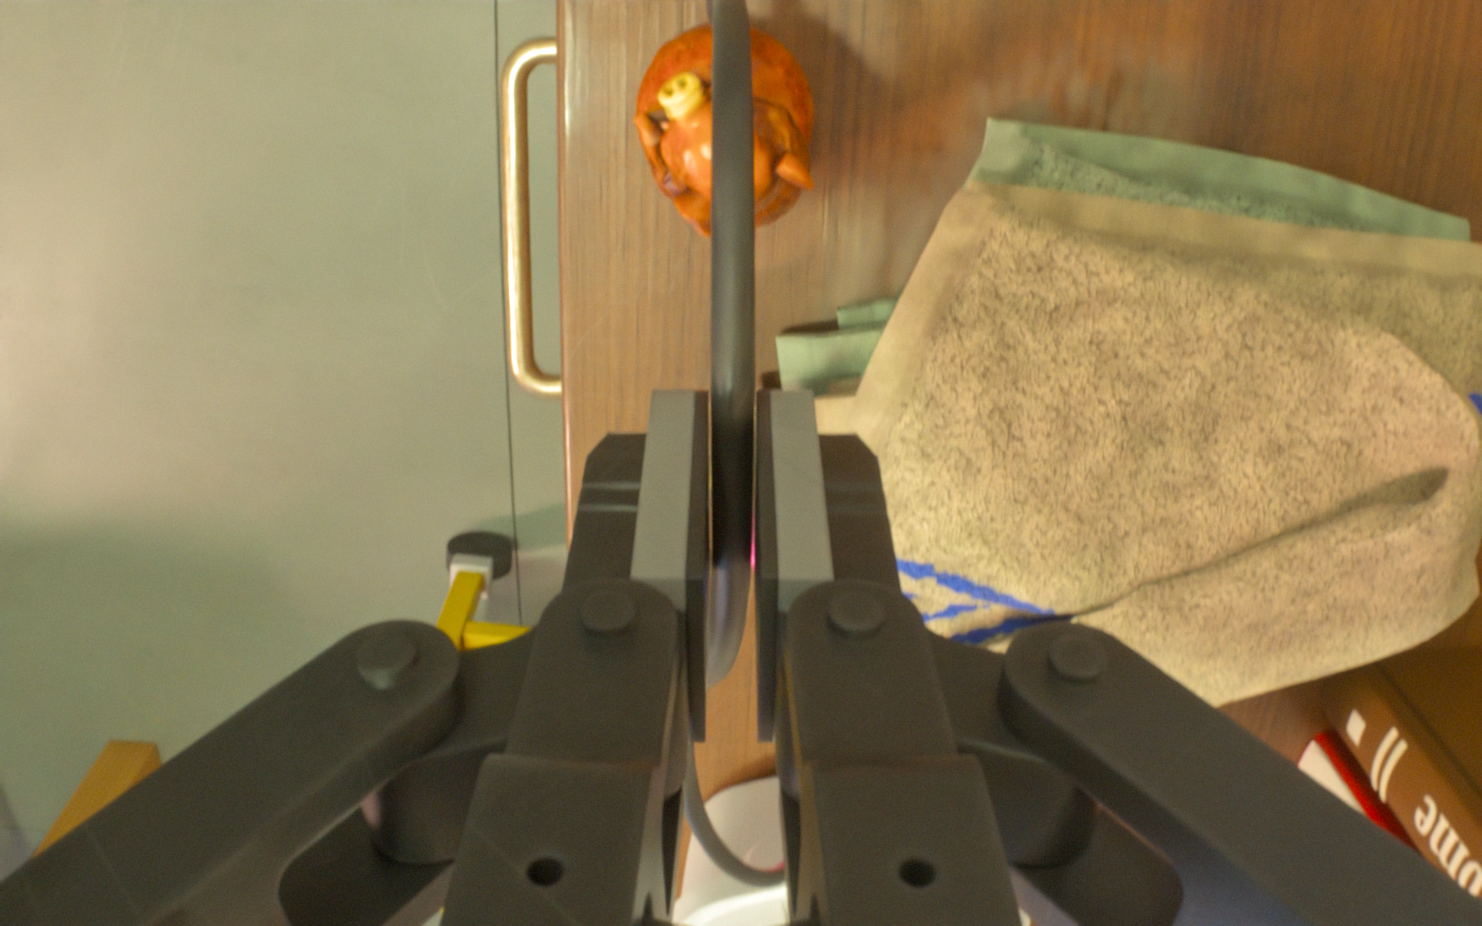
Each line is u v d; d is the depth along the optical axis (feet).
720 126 0.429
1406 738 1.038
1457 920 0.240
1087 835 0.333
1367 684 1.120
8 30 3.308
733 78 0.441
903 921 0.230
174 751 4.534
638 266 0.986
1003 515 0.910
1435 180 0.956
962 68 0.919
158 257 3.659
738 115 0.430
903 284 0.994
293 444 3.959
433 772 0.312
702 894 1.038
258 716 0.296
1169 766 0.284
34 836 4.755
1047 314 0.863
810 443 0.413
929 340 0.883
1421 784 0.993
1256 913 0.257
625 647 0.321
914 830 0.249
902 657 0.319
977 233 0.874
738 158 0.424
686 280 0.992
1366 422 0.827
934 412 0.886
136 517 4.070
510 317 1.430
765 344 1.018
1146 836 0.282
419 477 4.021
